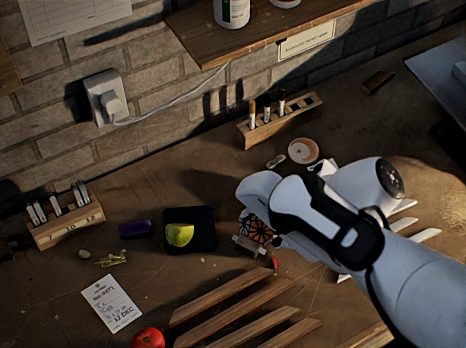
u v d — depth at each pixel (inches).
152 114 58.44
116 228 58.08
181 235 55.25
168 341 53.45
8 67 45.48
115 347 52.87
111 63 51.29
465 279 28.45
